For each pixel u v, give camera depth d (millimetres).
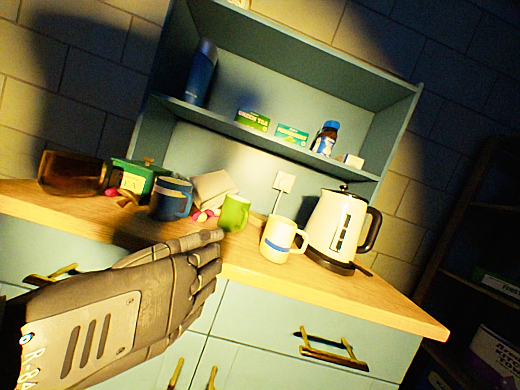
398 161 661
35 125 573
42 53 550
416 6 600
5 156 578
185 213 274
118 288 74
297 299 260
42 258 231
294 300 260
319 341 271
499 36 629
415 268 720
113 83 572
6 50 543
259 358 268
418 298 687
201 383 267
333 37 598
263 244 295
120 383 268
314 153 466
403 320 252
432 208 692
